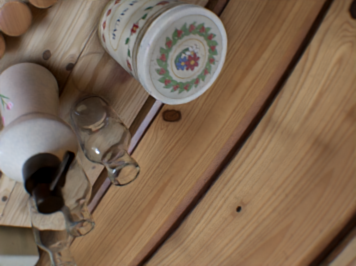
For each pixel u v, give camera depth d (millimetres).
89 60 312
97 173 409
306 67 240
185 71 232
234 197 254
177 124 348
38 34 269
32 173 162
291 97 243
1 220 360
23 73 247
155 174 348
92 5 282
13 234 380
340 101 205
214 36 229
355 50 205
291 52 261
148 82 216
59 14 270
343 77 208
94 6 284
